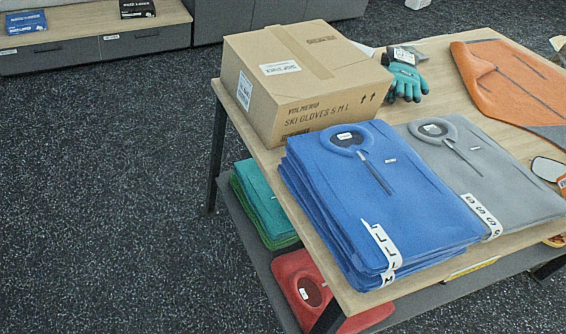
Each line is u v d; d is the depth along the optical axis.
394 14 3.305
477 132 1.034
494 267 1.299
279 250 1.331
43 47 2.366
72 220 1.691
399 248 0.708
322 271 0.797
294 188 0.908
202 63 2.665
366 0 3.041
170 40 2.635
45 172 1.895
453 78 1.316
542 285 1.508
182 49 2.791
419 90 1.170
